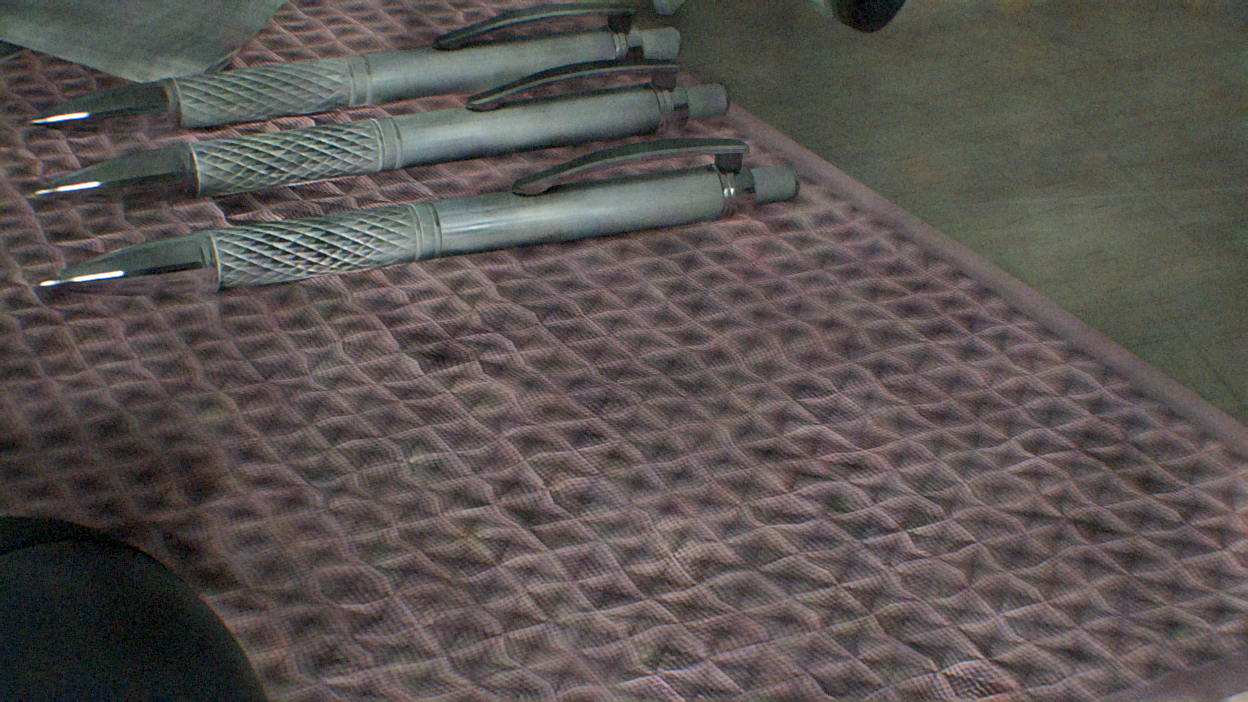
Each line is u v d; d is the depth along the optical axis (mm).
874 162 473
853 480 353
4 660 191
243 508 338
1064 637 317
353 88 474
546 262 417
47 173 444
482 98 453
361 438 358
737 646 312
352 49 512
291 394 369
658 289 409
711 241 428
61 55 480
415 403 368
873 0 534
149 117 458
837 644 313
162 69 480
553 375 379
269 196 439
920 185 463
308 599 318
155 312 393
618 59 466
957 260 425
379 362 380
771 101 501
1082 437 368
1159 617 322
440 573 325
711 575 328
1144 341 405
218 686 206
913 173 468
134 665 198
